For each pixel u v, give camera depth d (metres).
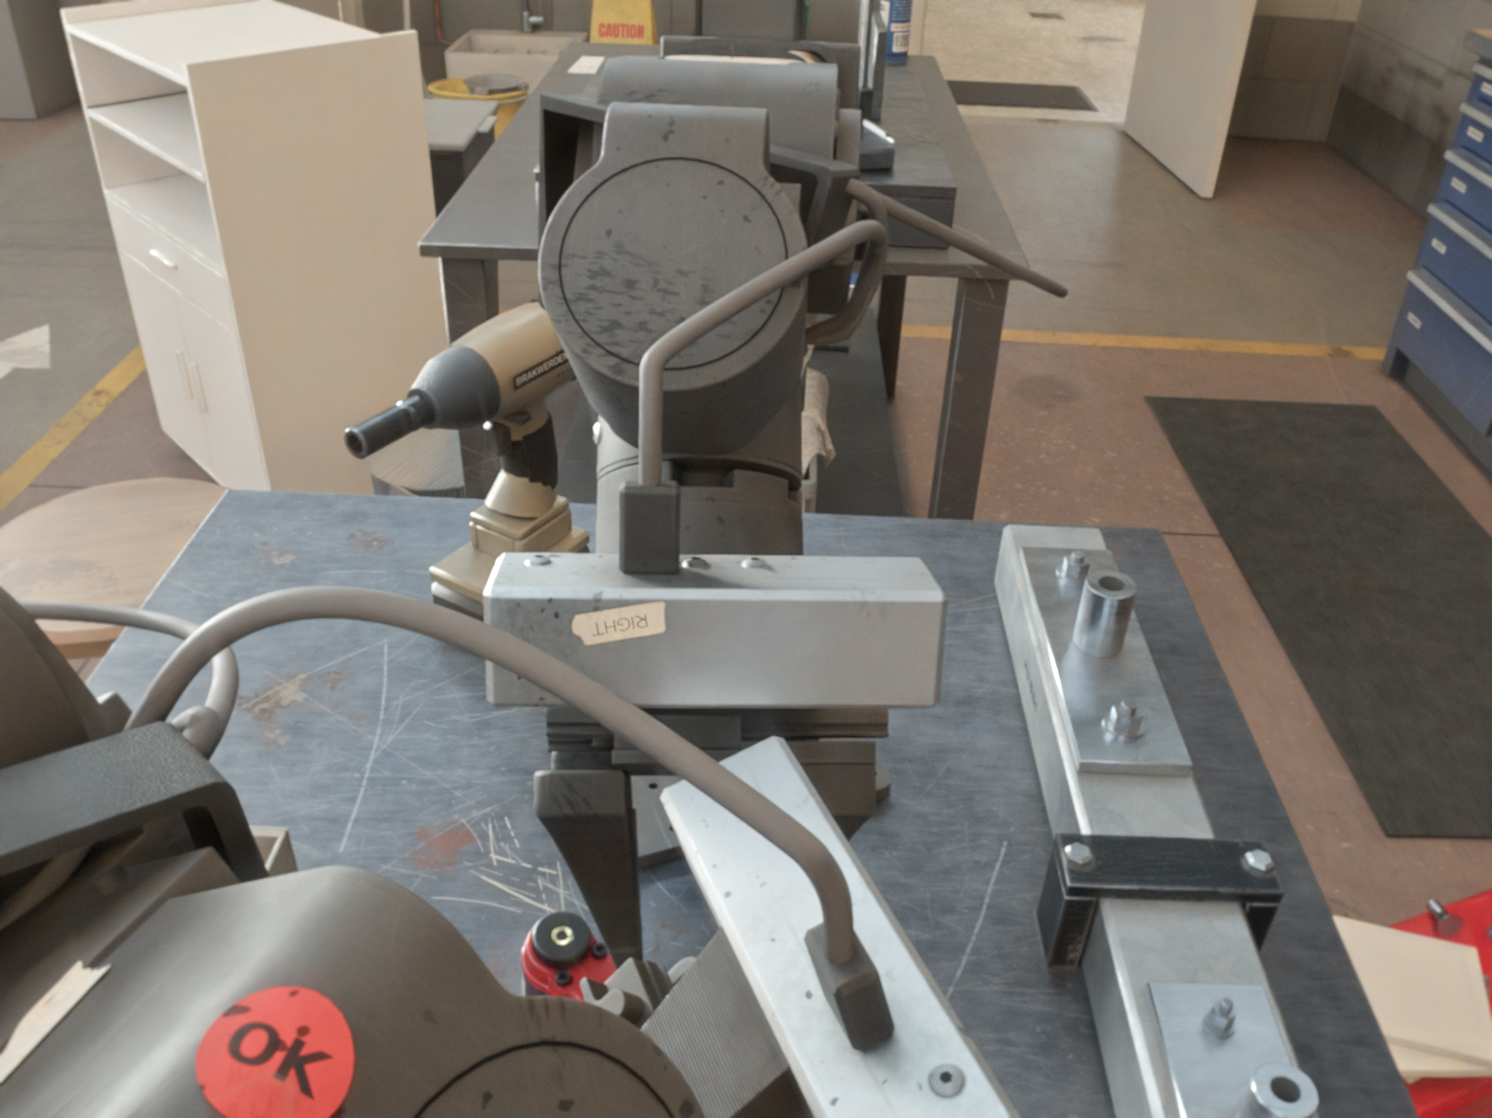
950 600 1.010
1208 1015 0.602
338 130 2.067
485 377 0.830
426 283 2.312
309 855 0.763
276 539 1.056
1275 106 5.234
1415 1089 1.207
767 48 0.418
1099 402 3.087
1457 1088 1.209
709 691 0.244
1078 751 0.760
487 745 0.851
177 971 0.118
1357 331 3.531
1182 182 4.703
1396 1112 0.634
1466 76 4.189
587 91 1.971
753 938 0.197
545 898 0.741
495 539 0.933
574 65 2.498
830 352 2.768
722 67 0.348
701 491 0.316
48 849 0.138
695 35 4.190
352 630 0.954
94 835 0.142
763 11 4.201
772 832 0.154
